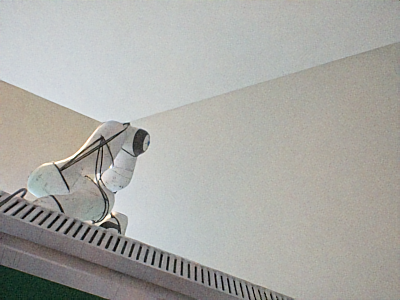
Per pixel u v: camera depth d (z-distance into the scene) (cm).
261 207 152.6
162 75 169.1
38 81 210.1
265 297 42.2
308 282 137.1
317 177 134.6
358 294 123.8
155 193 204.9
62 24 155.7
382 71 118.3
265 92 151.3
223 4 121.4
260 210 153.0
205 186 176.4
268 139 150.2
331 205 130.7
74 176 72.3
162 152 200.5
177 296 39.2
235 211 162.8
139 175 216.2
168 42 146.8
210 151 174.1
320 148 133.7
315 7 112.3
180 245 189.5
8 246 34.1
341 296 128.0
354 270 124.8
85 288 36.6
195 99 179.7
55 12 149.8
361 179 123.1
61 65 186.7
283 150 145.0
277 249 147.0
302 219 139.0
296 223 140.8
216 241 171.1
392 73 116.2
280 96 146.1
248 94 157.7
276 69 143.0
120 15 140.4
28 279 40.4
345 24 114.8
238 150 161.7
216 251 171.1
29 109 231.2
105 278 36.4
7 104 229.2
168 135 196.8
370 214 121.0
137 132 95.4
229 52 141.9
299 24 119.9
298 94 140.3
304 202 138.4
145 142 96.5
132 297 37.4
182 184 188.5
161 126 201.2
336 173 129.4
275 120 147.8
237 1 118.6
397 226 115.1
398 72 114.9
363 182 122.6
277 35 127.0
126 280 37.7
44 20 156.7
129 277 38.4
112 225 98.2
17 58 192.9
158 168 203.0
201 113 178.6
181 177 189.1
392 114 116.1
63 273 35.6
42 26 161.1
